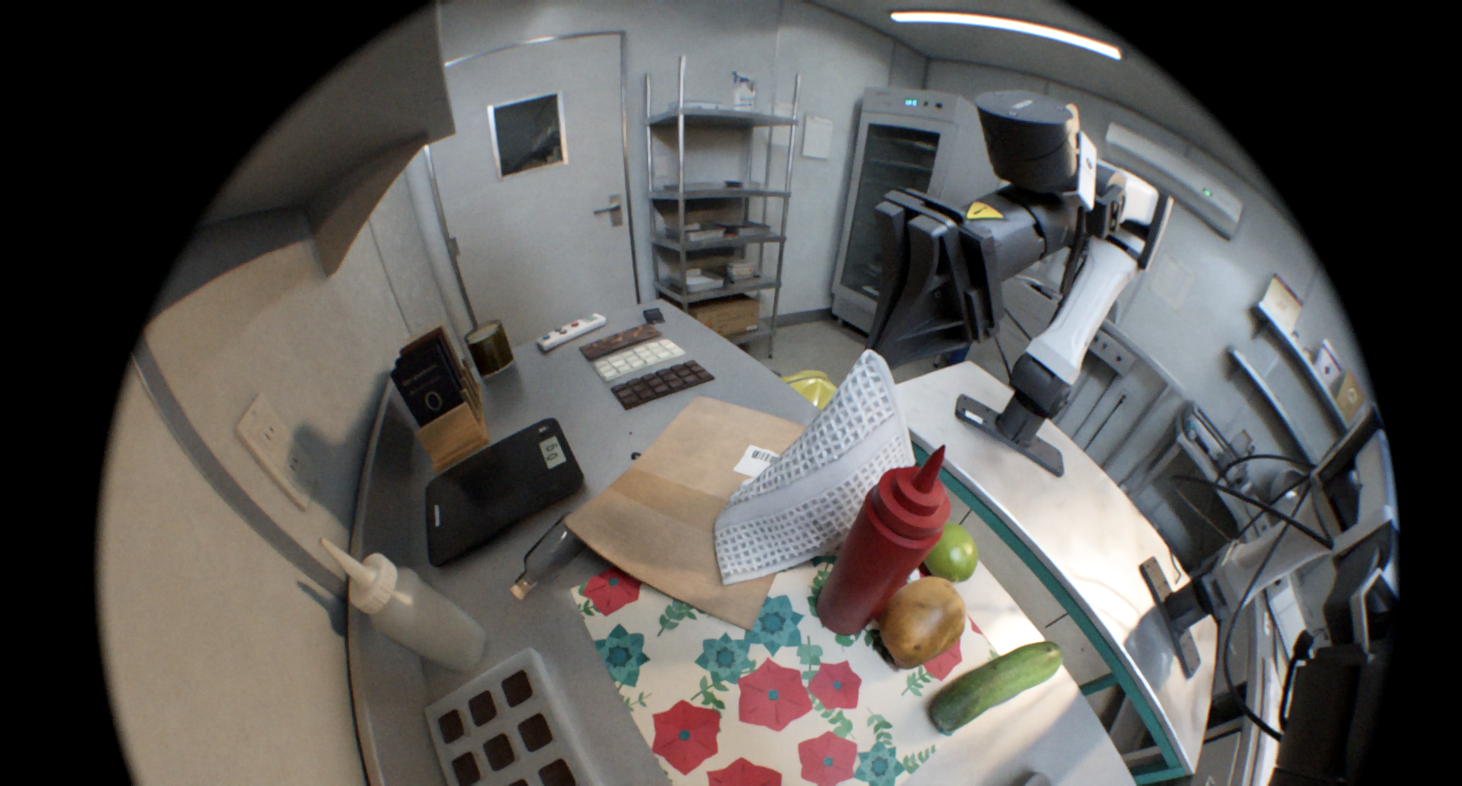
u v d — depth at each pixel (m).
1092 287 0.228
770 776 0.275
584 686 0.305
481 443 0.452
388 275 0.439
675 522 0.390
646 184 1.149
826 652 0.332
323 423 0.231
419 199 0.594
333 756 0.134
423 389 0.350
